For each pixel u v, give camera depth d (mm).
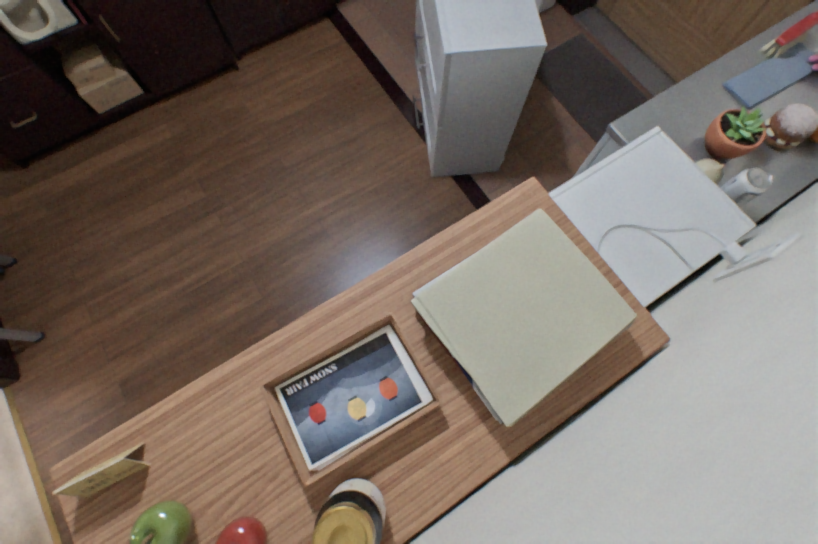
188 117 2136
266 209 1974
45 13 1601
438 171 1998
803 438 197
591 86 2232
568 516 270
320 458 436
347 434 444
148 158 2055
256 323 1797
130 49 1828
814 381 235
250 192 2002
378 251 1913
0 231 1918
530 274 466
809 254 478
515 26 1357
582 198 848
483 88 1491
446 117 1622
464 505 428
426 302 455
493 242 479
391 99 2191
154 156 2059
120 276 1857
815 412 209
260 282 1857
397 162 2067
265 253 1902
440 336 446
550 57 2293
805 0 1617
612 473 286
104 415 1669
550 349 439
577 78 2248
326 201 1992
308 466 434
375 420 449
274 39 2311
